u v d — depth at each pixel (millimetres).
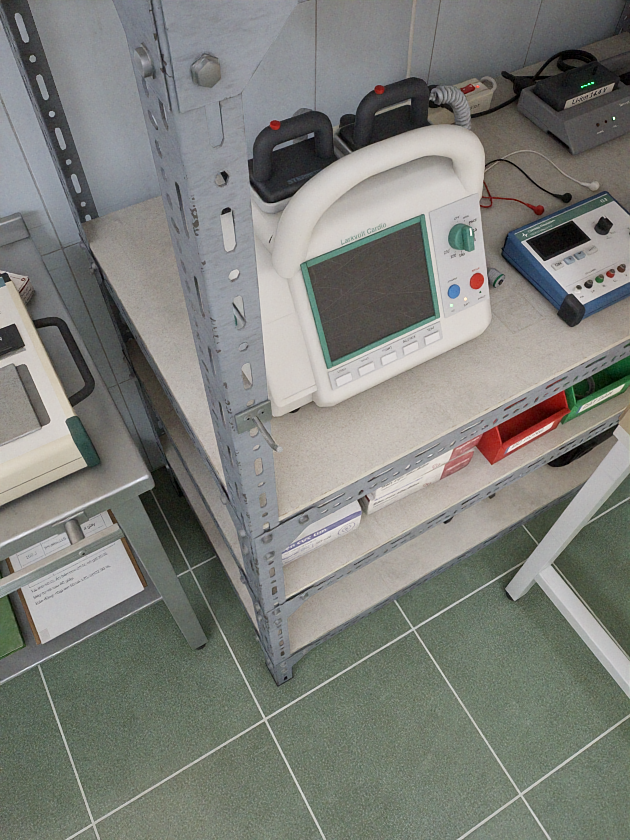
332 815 1399
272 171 749
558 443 1210
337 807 1407
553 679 1547
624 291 960
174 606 1281
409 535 1155
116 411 882
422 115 787
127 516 937
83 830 1382
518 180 1136
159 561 1099
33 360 828
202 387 903
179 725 1489
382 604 1459
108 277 1010
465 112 822
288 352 792
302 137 818
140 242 1050
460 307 861
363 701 1518
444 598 1646
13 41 781
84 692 1524
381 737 1479
